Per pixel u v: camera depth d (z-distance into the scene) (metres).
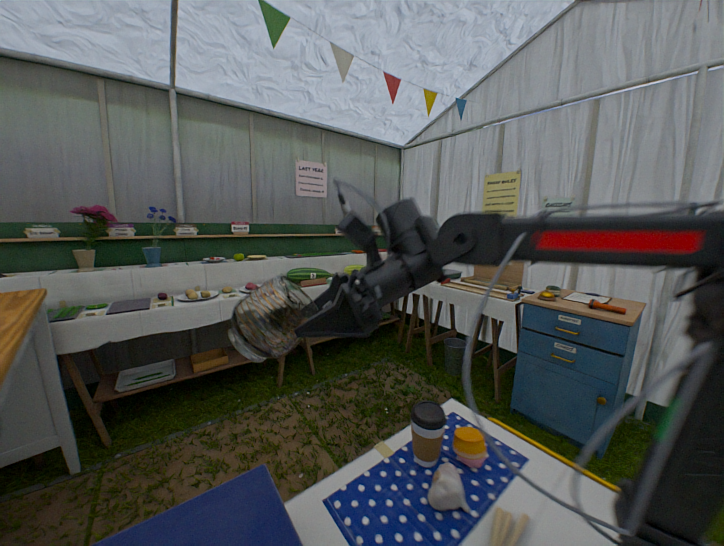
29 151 1.322
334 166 2.492
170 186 1.744
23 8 1.060
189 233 1.769
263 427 1.537
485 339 2.403
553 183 1.883
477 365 2.302
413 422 0.484
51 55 1.289
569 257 0.257
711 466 0.217
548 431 1.535
